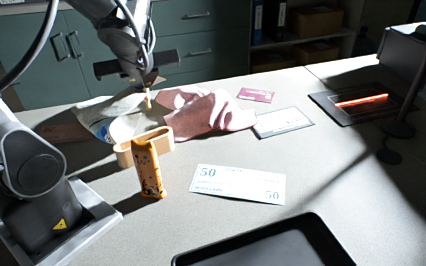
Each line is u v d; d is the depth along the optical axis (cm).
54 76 177.6
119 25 36.8
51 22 23.9
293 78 79.0
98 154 56.4
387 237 41.0
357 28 223.0
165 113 67.1
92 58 178.0
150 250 40.3
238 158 54.6
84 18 164.4
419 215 43.7
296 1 228.9
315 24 215.4
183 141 58.7
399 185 48.4
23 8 153.1
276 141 58.2
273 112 65.9
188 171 52.2
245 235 40.4
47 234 38.9
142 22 39.2
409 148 55.6
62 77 179.3
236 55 204.7
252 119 63.4
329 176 50.4
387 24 268.2
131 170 52.7
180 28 182.9
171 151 56.6
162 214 45.0
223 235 41.9
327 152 55.3
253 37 205.9
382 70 81.4
